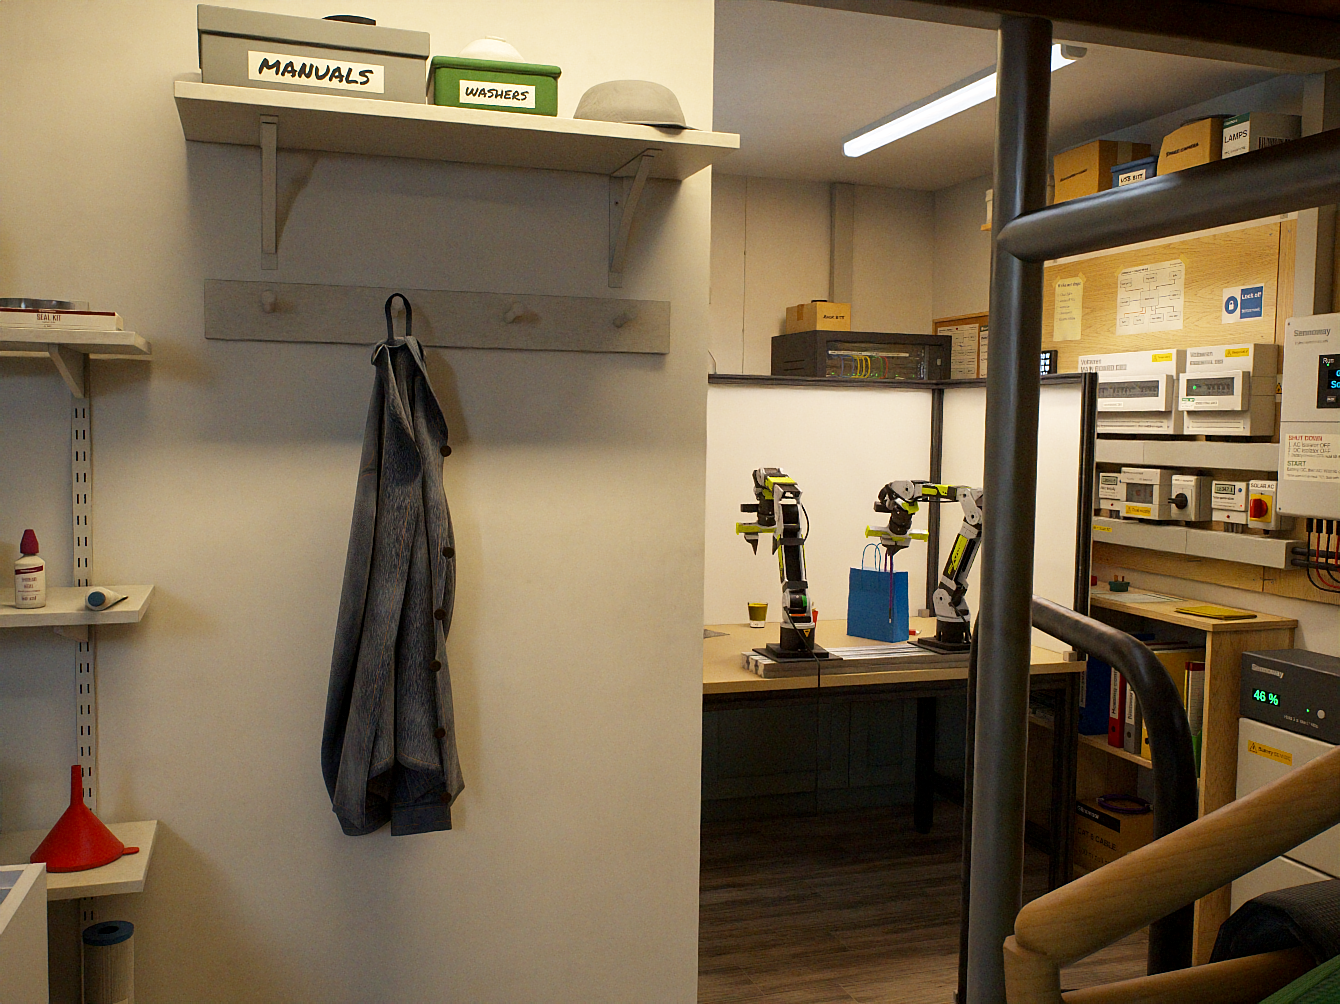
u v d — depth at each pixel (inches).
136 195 71.68
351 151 74.62
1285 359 120.01
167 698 74.11
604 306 80.28
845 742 174.72
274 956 77.15
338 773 73.13
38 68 69.63
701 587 84.56
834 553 163.41
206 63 63.98
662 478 83.12
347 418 76.32
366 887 78.68
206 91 63.05
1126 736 138.31
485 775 80.65
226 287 72.89
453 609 79.23
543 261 79.53
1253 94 133.29
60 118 70.15
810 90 138.05
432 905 80.12
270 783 76.35
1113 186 142.92
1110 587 148.20
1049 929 9.31
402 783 76.14
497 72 68.75
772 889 147.19
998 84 22.56
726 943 131.68
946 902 143.94
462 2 76.80
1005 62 22.34
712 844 162.64
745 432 158.16
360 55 66.63
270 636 75.75
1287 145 16.41
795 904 142.68
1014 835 23.10
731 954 128.97
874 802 179.58
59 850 65.49
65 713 72.37
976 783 23.40
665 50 81.15
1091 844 145.75
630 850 84.23
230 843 75.84
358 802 71.06
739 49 123.34
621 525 82.43
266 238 73.35
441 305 76.95
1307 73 122.06
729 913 139.77
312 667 76.68
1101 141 144.71
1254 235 132.46
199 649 74.49
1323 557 120.44
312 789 77.19
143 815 74.13
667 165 77.34
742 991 120.59
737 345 187.19
